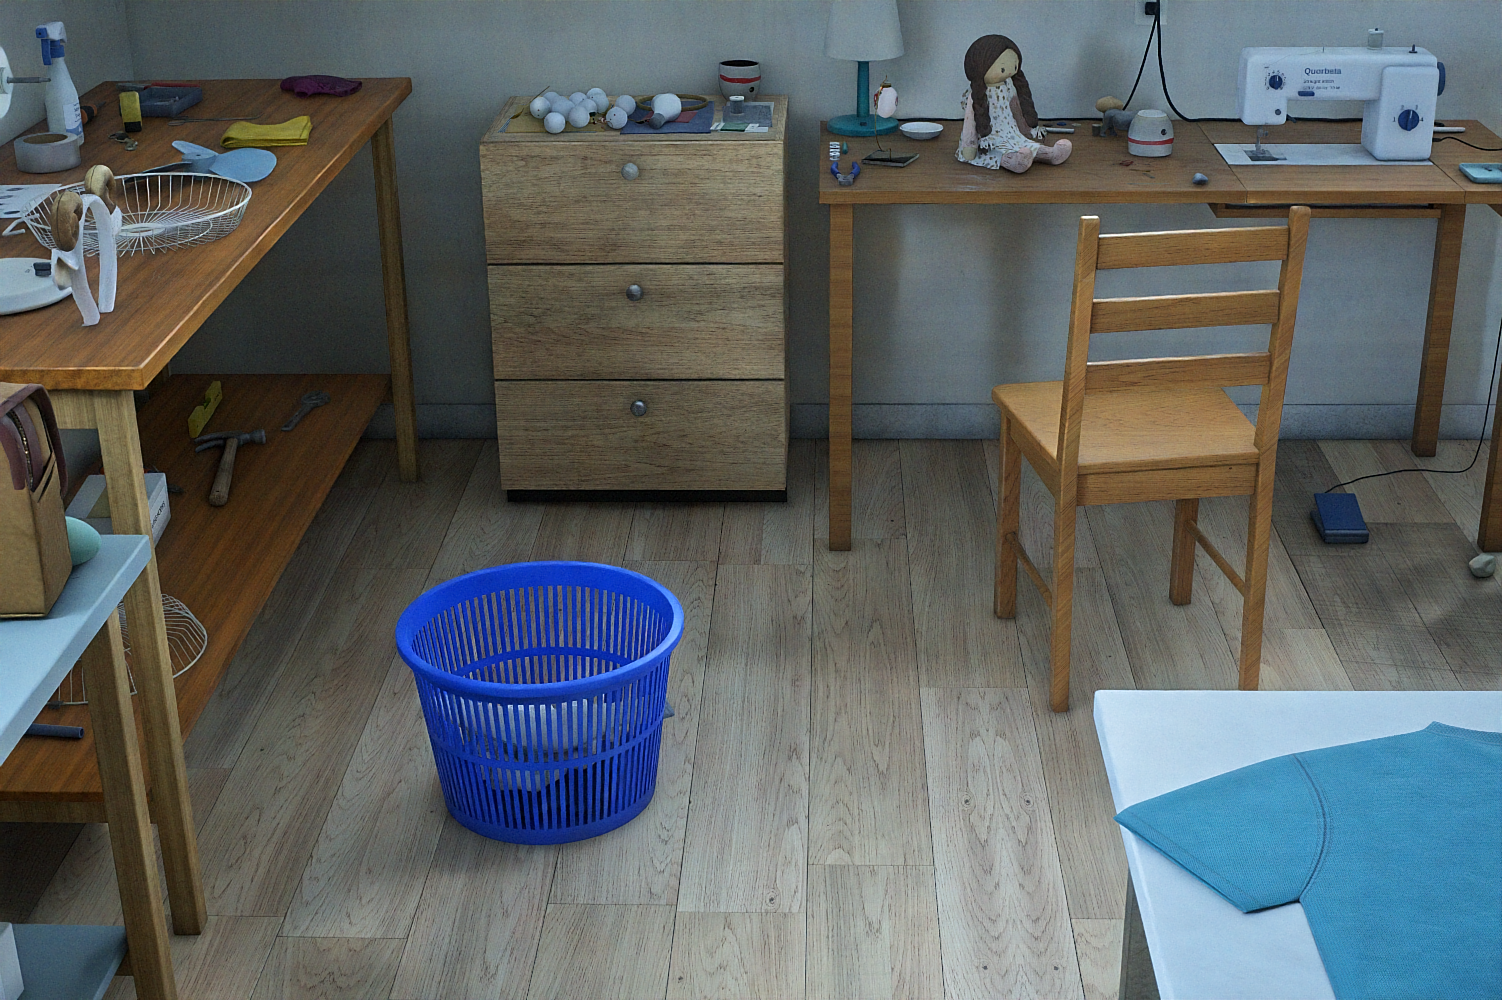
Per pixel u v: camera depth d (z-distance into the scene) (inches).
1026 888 118.64
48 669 82.98
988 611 152.13
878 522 167.50
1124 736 75.19
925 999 109.13
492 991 110.26
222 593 134.81
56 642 85.08
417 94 174.14
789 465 179.14
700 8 170.44
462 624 151.26
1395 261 176.79
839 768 131.48
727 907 117.34
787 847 123.04
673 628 123.84
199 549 141.37
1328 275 177.51
